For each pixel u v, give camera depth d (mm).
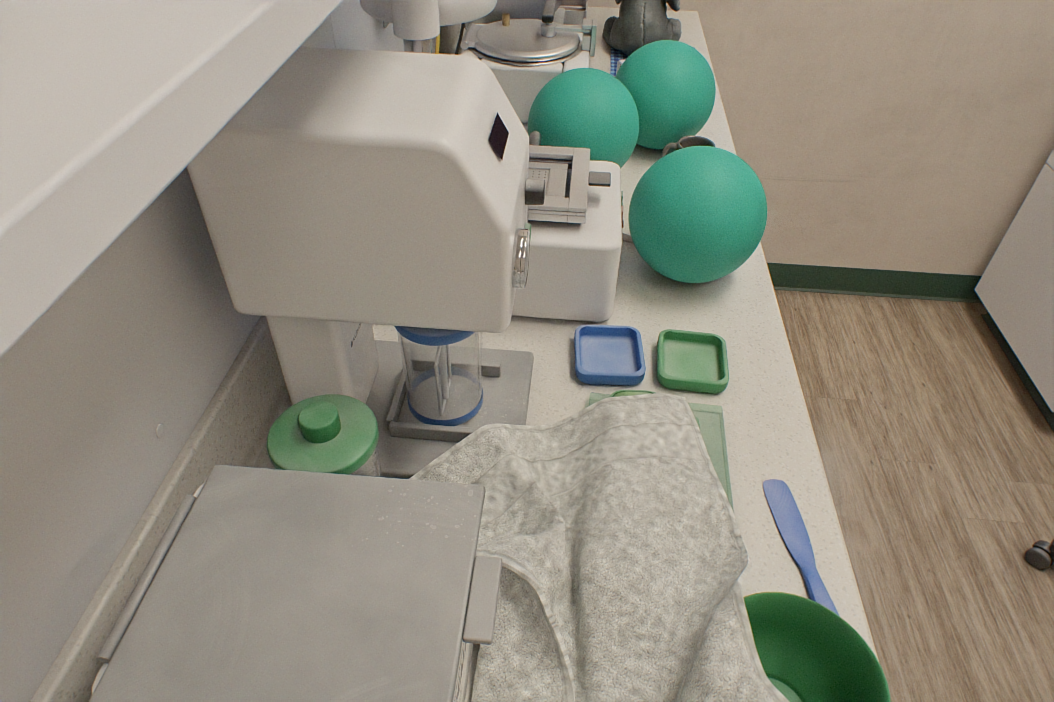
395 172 502
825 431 1986
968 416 2038
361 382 747
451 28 1634
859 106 2044
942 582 1646
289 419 597
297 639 438
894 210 2249
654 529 639
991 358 2224
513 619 579
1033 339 2011
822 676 562
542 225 861
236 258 567
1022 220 2102
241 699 412
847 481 1858
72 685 490
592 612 586
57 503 475
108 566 535
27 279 130
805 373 2161
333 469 563
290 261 564
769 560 664
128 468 549
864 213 2266
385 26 1095
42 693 471
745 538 681
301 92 540
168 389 596
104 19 203
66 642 496
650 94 1167
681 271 916
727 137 1330
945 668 1498
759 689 498
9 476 433
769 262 2421
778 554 669
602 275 855
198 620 447
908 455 1927
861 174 2180
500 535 624
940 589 1633
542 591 565
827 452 1930
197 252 625
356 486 525
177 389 609
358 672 424
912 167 2150
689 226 869
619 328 883
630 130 1092
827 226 2309
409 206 520
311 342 670
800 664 573
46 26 198
